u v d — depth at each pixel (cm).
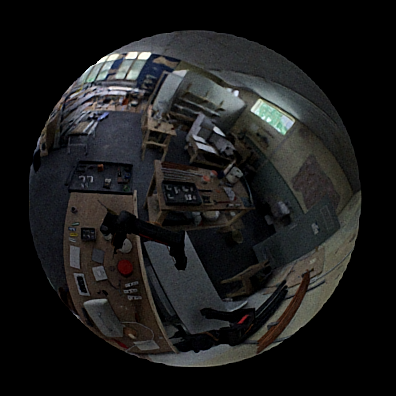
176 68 454.8
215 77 555.6
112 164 118.9
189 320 56.5
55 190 112.1
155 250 80.3
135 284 55.1
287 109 265.3
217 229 242.5
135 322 40.9
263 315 49.3
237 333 19.3
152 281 113.3
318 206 137.5
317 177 234.8
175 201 114.7
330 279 29.1
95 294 40.1
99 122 265.6
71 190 75.4
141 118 387.7
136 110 403.0
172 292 66.7
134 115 382.5
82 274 41.9
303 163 275.3
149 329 41.4
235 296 152.0
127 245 68.4
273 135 361.3
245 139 475.0
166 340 38.4
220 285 171.3
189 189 133.1
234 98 408.2
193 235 209.3
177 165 149.1
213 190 152.9
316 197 239.8
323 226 125.7
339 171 154.5
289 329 18.2
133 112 397.5
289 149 314.3
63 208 113.3
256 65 123.8
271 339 16.9
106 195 83.8
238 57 126.7
